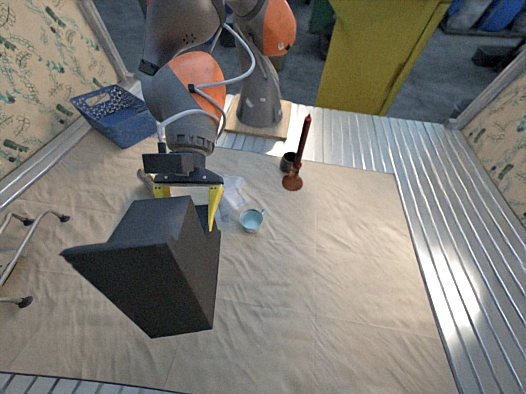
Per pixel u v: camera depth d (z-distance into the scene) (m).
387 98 1.559
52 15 0.868
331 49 1.490
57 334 0.534
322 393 0.498
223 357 0.523
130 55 3.085
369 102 1.639
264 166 0.899
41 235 0.671
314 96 2.801
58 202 0.739
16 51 0.779
